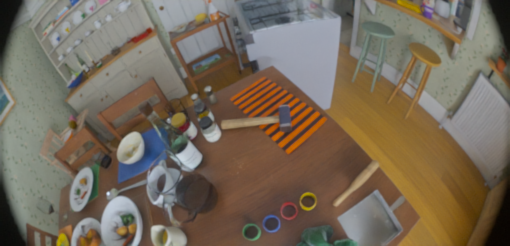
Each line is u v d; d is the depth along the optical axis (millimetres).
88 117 1544
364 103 1514
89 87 1371
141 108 371
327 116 615
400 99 1443
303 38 956
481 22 361
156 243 351
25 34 565
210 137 618
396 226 331
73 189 577
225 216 466
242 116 695
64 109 1260
